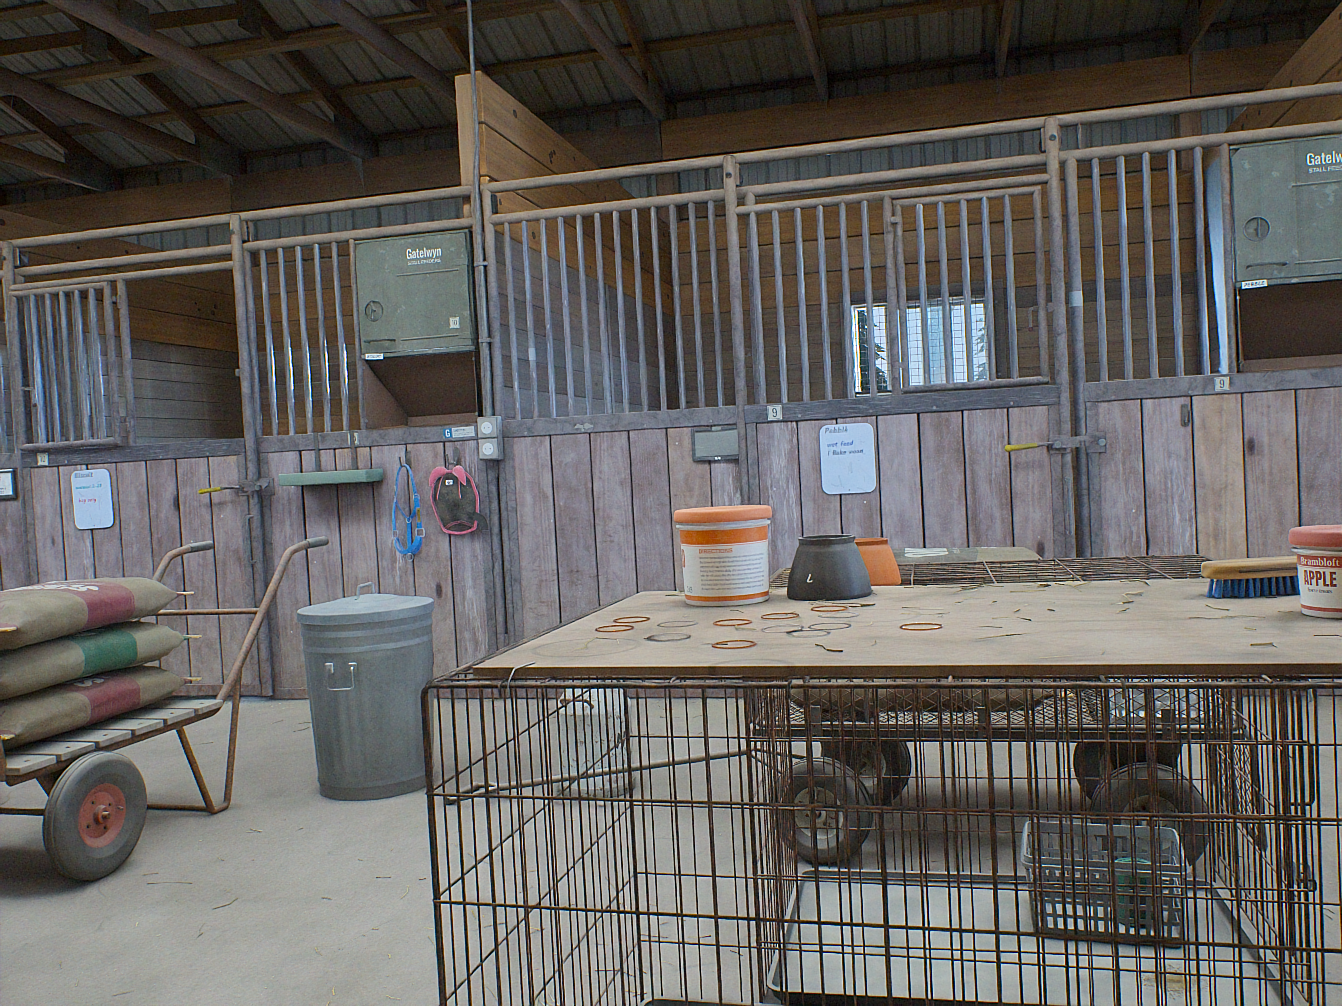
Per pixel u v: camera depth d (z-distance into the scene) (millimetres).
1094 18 7542
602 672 1272
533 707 4756
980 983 2074
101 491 5330
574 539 4860
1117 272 7596
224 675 5227
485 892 2696
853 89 8169
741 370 4593
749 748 1981
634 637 1469
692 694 4764
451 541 4997
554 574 4890
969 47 7852
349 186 8891
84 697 3064
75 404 7364
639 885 2687
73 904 2764
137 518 5300
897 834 2945
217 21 7071
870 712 2870
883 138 4479
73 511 5383
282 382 9108
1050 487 4334
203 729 4676
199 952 2438
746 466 4606
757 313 4575
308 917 2601
